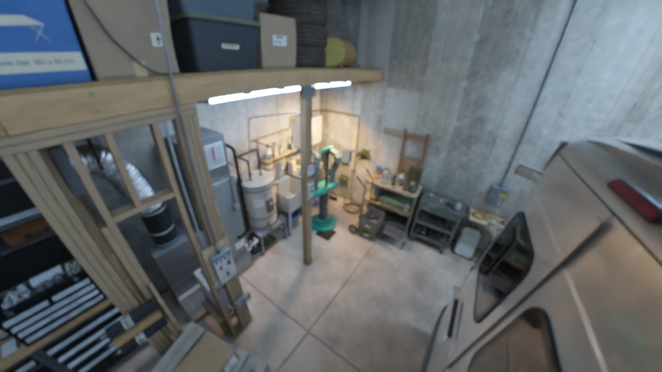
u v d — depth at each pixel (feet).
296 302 9.200
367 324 8.339
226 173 8.207
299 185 13.414
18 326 4.162
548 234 2.729
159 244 6.959
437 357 4.893
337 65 9.856
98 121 3.062
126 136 6.511
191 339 4.582
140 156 7.039
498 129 9.224
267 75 5.589
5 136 2.296
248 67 5.574
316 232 13.334
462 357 3.553
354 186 15.792
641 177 1.826
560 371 1.613
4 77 2.297
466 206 11.422
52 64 2.614
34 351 4.452
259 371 4.123
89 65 3.163
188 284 7.970
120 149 6.471
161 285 8.980
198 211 5.305
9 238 4.353
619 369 1.235
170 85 3.790
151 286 4.426
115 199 6.725
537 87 7.801
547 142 8.230
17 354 4.242
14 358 4.166
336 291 9.738
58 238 5.119
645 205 1.545
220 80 4.585
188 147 4.483
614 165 2.187
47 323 4.637
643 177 1.812
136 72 3.508
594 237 1.942
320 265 11.094
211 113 8.813
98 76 3.125
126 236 7.308
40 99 2.463
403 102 11.507
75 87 2.712
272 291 9.643
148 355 6.876
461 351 3.603
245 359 4.345
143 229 7.773
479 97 9.234
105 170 5.110
